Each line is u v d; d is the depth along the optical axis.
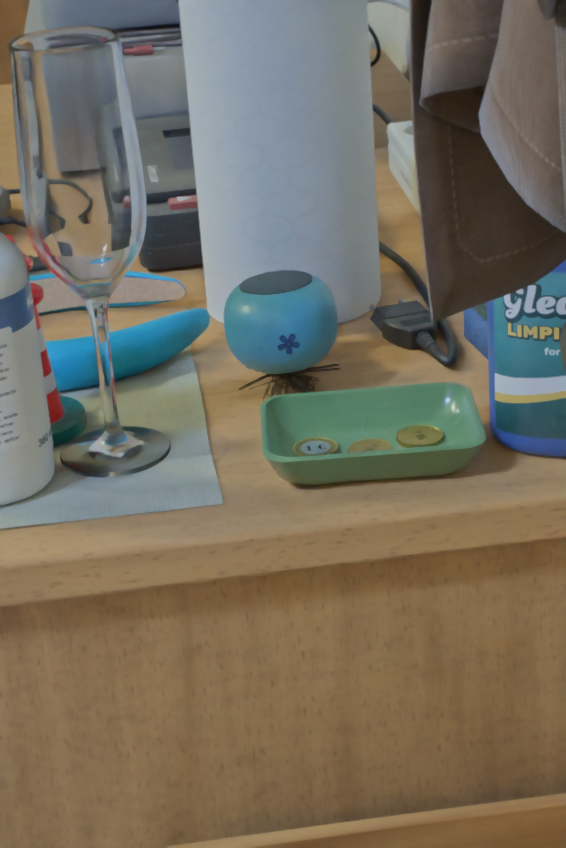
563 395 0.817
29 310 0.805
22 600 0.787
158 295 1.062
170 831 0.866
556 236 0.635
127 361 0.954
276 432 0.856
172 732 0.842
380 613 0.828
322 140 0.970
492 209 0.613
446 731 0.862
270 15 0.934
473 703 0.857
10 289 0.788
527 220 0.622
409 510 0.797
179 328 0.980
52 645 0.813
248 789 0.862
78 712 0.830
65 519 0.811
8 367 0.798
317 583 0.816
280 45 0.941
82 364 0.943
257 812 0.868
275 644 0.828
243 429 0.893
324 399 0.875
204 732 0.844
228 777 0.857
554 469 0.825
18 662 0.814
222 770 0.855
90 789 0.850
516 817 0.745
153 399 0.934
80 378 0.945
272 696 0.840
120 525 0.803
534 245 0.628
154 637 0.818
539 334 0.807
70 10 1.374
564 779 0.883
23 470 0.821
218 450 0.872
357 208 1.002
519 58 0.488
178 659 0.825
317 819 0.875
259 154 0.969
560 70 0.463
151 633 0.817
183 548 0.786
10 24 2.591
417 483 0.822
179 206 1.116
